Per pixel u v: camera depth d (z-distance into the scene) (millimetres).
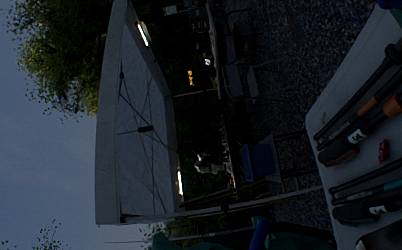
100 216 1637
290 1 1825
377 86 263
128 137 4153
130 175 3548
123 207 2372
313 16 1511
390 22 205
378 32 233
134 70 3926
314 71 1742
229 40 6098
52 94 9091
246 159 2375
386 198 245
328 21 1332
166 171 4737
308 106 1993
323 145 438
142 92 4464
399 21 136
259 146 1964
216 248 87
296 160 2570
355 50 295
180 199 4513
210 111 12772
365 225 302
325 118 447
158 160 4615
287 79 2422
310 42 1688
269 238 117
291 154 2743
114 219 1618
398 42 185
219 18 6266
